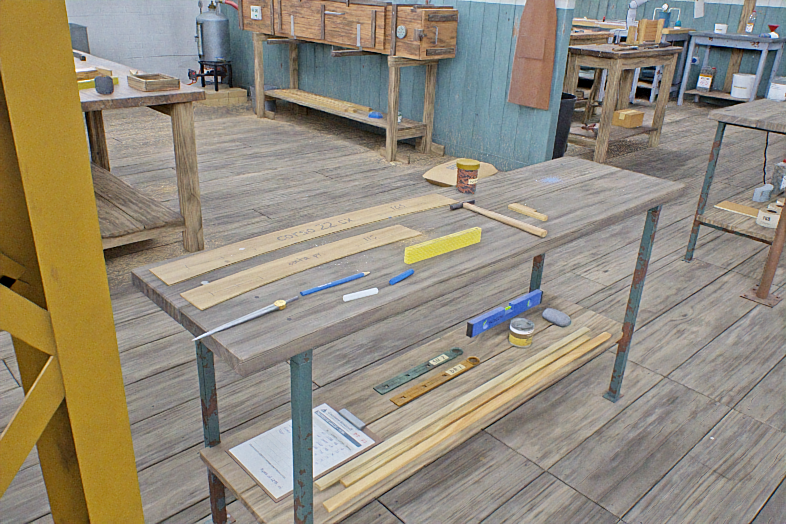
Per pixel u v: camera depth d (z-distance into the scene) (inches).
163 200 159.04
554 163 88.80
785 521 71.51
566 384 94.01
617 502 73.00
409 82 215.98
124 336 100.72
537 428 84.49
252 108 267.00
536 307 92.74
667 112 300.35
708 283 128.37
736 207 138.46
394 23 186.15
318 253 56.68
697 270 133.95
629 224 157.86
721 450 82.04
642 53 204.07
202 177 177.62
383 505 71.41
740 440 84.02
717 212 135.70
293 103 257.94
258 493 57.65
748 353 104.21
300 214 154.24
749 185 193.98
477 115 198.20
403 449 63.12
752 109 126.79
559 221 67.45
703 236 152.97
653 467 78.57
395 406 70.10
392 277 53.27
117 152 196.96
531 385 74.57
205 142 212.65
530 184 79.19
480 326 84.74
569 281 126.31
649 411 88.86
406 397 71.33
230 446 63.13
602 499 73.33
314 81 253.94
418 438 64.71
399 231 62.41
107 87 110.88
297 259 55.36
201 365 59.14
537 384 75.09
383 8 187.56
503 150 194.22
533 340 84.22
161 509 69.20
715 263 137.81
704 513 72.07
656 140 233.18
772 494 76.22
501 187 77.53
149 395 87.31
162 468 74.81
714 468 78.91
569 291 122.23
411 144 222.37
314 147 212.94
